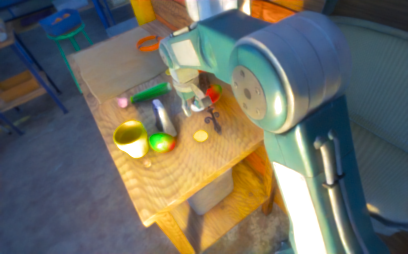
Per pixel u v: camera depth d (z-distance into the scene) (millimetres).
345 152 237
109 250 1437
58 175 1866
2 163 2029
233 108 886
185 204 1293
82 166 1896
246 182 1333
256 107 225
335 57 199
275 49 188
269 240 1360
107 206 1634
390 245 730
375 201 382
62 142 2106
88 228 1546
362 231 266
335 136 219
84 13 4179
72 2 3128
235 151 755
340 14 508
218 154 755
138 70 1140
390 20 436
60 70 2957
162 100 969
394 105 504
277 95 193
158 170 744
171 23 1343
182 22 1211
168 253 1383
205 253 1358
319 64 194
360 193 256
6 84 2196
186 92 607
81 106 2417
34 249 1500
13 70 3114
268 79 193
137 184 720
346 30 499
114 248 1441
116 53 1281
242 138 786
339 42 200
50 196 1747
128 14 3889
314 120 213
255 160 1295
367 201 403
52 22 2118
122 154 806
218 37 272
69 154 2000
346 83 217
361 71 522
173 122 877
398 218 373
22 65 3175
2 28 1863
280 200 1276
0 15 4704
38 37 3733
